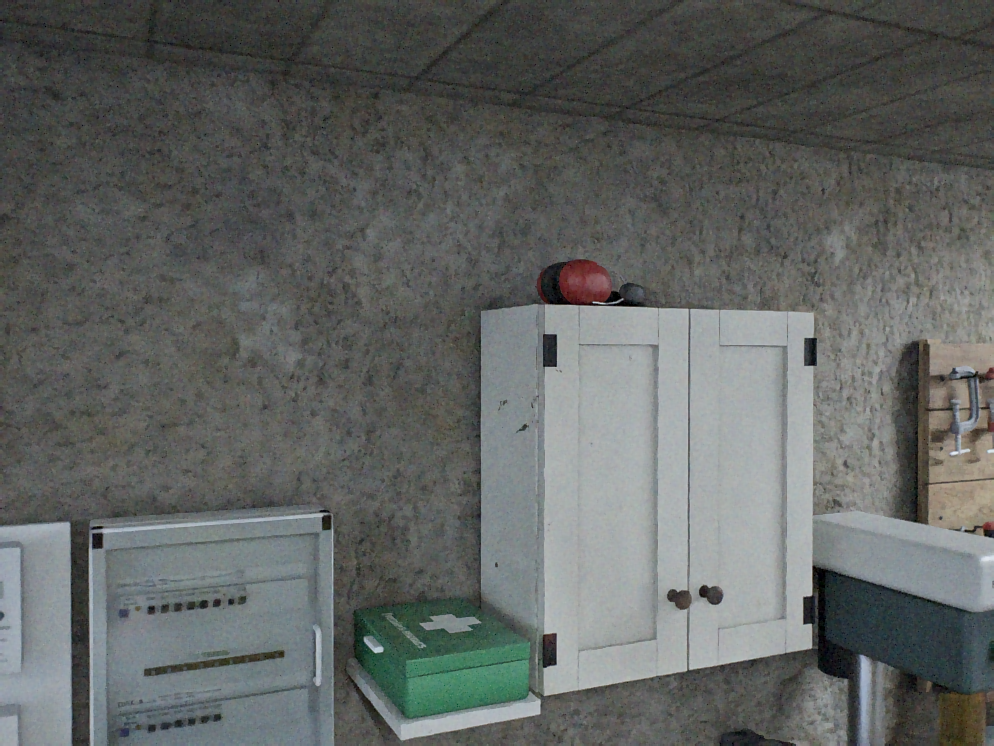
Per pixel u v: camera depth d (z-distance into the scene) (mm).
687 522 1436
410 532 1504
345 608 1454
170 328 1338
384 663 1289
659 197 1705
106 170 1301
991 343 2099
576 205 1628
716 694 1770
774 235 1820
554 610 1336
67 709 1261
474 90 1474
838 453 1904
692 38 1235
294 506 1395
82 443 1292
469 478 1543
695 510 1442
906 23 1179
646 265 1690
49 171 1271
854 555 1675
